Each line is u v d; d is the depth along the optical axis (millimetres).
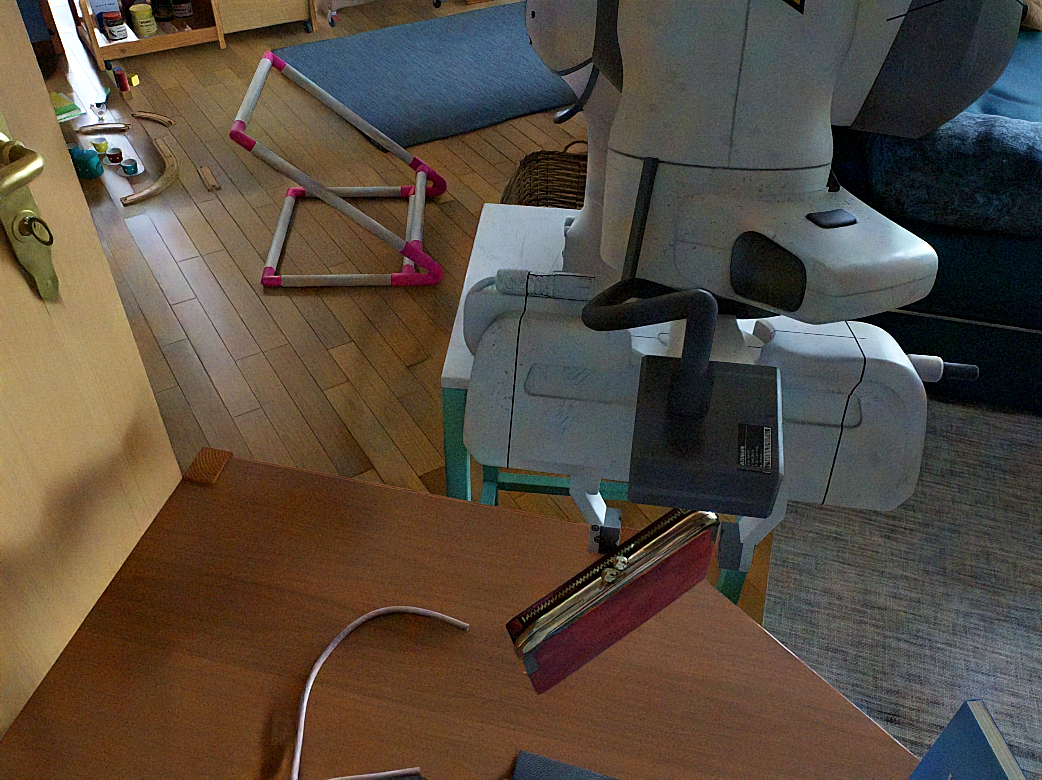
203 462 890
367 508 857
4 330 772
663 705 712
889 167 1761
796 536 1765
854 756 685
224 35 3657
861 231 312
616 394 385
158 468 1031
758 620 1623
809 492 384
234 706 702
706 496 251
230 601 774
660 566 419
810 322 295
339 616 766
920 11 358
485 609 775
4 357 780
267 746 679
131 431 968
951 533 1781
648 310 236
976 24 355
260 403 2019
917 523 1798
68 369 856
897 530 1783
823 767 678
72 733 682
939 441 1976
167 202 2665
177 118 3081
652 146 322
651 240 333
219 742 680
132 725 688
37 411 833
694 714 707
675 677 731
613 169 344
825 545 1750
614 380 382
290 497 864
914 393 353
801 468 380
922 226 1813
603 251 362
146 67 3396
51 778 656
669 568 431
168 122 3030
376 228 2241
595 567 414
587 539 835
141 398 970
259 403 2021
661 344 379
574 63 840
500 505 1812
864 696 1510
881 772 676
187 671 724
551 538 835
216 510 850
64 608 940
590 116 904
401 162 2886
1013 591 1679
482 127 3081
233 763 668
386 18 3850
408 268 2374
